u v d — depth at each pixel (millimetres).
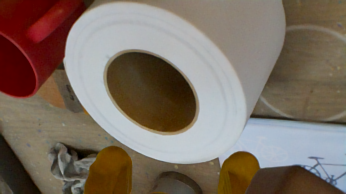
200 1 326
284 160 509
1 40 492
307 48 409
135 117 413
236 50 330
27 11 431
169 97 431
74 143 674
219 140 383
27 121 684
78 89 412
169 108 423
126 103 412
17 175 781
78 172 696
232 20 334
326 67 415
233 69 326
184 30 318
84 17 348
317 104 448
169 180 615
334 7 373
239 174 252
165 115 418
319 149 474
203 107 362
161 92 433
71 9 411
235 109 351
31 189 814
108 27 344
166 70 447
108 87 394
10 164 765
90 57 375
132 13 326
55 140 690
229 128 368
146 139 422
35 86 473
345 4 367
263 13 360
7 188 816
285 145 488
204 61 330
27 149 744
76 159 661
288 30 404
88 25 352
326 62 411
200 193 626
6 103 672
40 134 695
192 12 319
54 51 449
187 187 611
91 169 258
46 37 437
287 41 412
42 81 451
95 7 338
